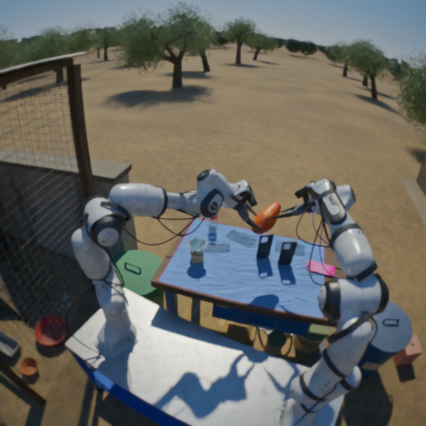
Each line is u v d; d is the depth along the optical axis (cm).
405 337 130.5
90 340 123.0
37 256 240.0
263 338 174.7
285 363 115.9
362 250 68.7
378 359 134.7
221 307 137.3
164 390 105.0
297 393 71.7
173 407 98.3
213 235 165.6
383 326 138.6
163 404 99.2
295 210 112.5
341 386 70.5
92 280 98.7
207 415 95.6
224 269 143.5
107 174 189.1
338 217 80.6
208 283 135.6
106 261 98.4
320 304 70.3
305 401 70.5
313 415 84.0
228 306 128.7
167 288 135.0
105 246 87.0
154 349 122.3
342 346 63.3
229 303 127.3
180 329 132.5
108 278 107.4
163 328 132.5
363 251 68.4
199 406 99.2
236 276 139.6
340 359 64.0
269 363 116.5
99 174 189.1
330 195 89.4
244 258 150.3
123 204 88.8
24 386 120.0
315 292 130.0
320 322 117.5
